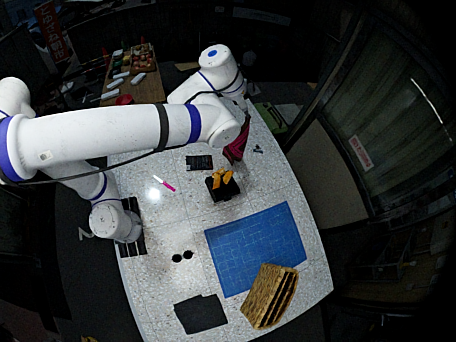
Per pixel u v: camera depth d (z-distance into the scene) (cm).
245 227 89.3
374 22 29.2
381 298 44.5
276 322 49.5
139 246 79.2
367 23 34.7
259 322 43.5
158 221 90.4
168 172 105.6
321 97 107.3
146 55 176.6
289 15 278.0
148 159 109.8
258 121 129.4
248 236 86.7
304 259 77.4
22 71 126.9
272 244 83.8
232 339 54.5
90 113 23.2
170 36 307.7
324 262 74.7
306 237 84.6
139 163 108.2
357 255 132.7
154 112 29.0
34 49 142.4
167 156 111.2
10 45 81.6
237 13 272.0
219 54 36.6
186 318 60.5
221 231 88.3
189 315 61.7
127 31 262.2
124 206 90.5
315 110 119.3
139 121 27.2
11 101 17.6
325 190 127.8
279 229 88.1
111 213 60.0
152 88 150.2
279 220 90.8
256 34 305.4
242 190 100.7
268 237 86.0
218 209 94.8
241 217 92.5
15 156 14.6
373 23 30.4
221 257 81.0
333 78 90.3
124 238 71.5
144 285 71.6
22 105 21.7
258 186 102.0
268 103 173.2
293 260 77.9
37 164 18.9
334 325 85.0
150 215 91.9
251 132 123.3
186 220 91.3
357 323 71.5
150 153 33.5
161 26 277.6
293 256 79.1
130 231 72.2
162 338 54.5
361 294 75.1
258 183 103.1
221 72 39.8
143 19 248.9
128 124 26.1
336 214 114.3
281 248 82.2
